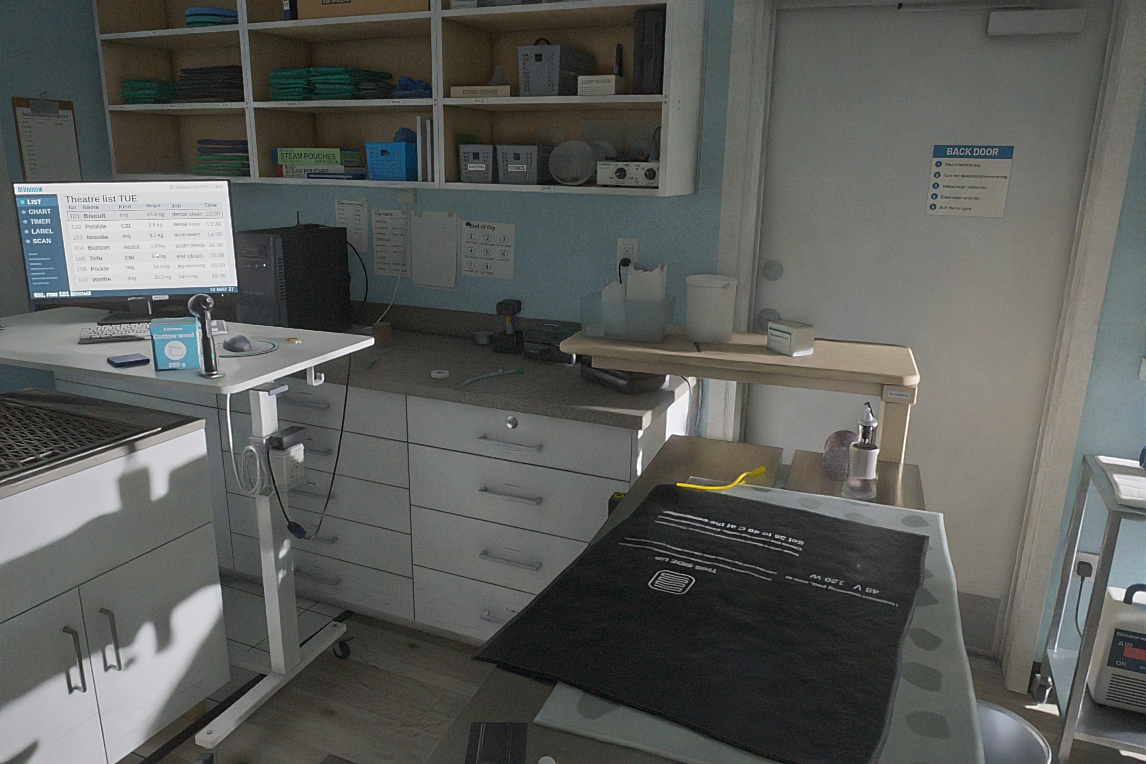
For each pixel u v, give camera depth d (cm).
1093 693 208.5
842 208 249.7
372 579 261.8
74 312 260.7
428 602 254.4
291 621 230.7
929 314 246.8
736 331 245.6
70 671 181.9
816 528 156.1
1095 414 222.2
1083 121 219.5
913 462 259.0
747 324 266.6
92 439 208.0
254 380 186.1
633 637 118.5
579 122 261.3
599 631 119.6
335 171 273.9
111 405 218.3
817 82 244.1
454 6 237.8
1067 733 200.7
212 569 217.4
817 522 158.6
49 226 238.7
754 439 278.6
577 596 130.4
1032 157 226.3
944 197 237.5
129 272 245.1
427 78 279.5
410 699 238.7
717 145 246.2
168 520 201.8
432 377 240.3
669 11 211.9
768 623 122.8
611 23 244.4
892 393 198.7
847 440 183.4
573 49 235.5
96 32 294.5
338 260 292.3
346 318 300.6
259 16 271.1
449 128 249.7
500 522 235.9
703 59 241.9
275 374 192.8
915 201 241.0
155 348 189.2
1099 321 215.3
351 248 309.4
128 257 244.2
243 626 274.1
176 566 206.1
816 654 115.2
